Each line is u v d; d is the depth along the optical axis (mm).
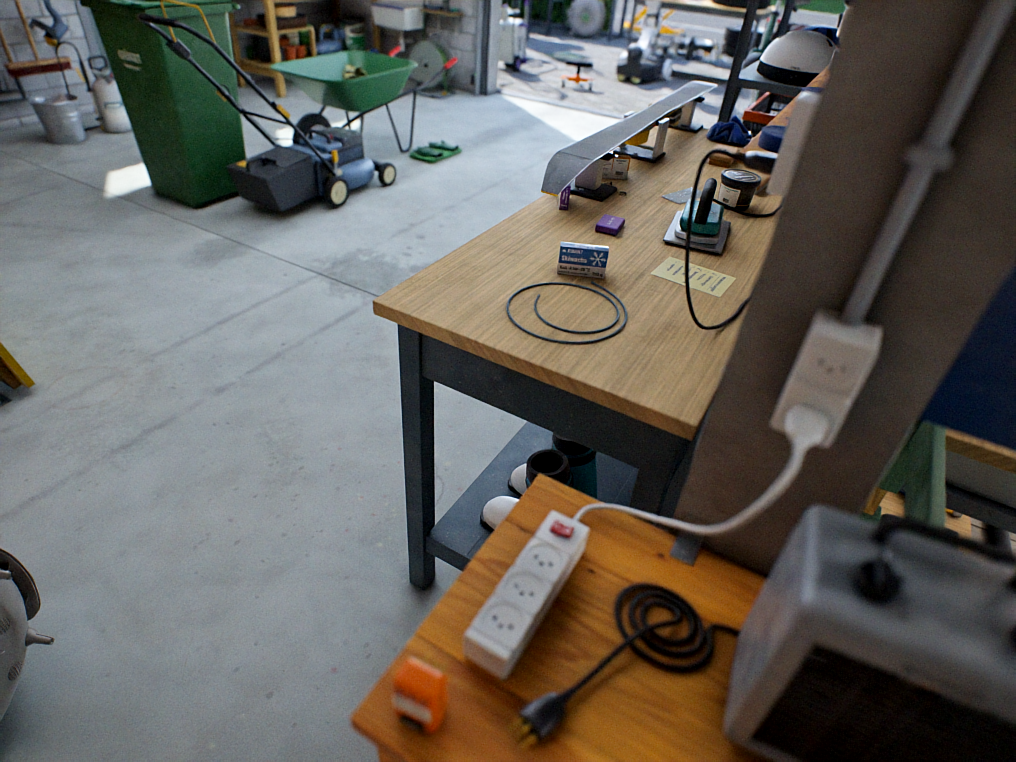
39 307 2549
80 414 2062
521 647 647
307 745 1309
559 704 605
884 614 459
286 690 1396
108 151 4046
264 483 1877
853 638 456
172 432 2024
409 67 4063
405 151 4423
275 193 3242
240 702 1368
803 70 2093
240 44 5513
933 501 789
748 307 608
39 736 1287
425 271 1208
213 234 3191
